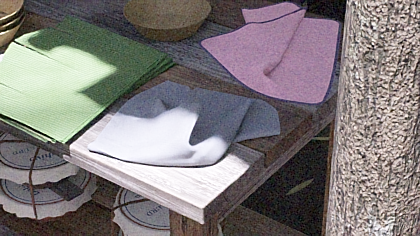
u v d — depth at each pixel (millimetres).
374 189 620
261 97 1147
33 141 1094
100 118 1105
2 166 1504
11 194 1560
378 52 562
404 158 601
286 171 2238
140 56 1223
